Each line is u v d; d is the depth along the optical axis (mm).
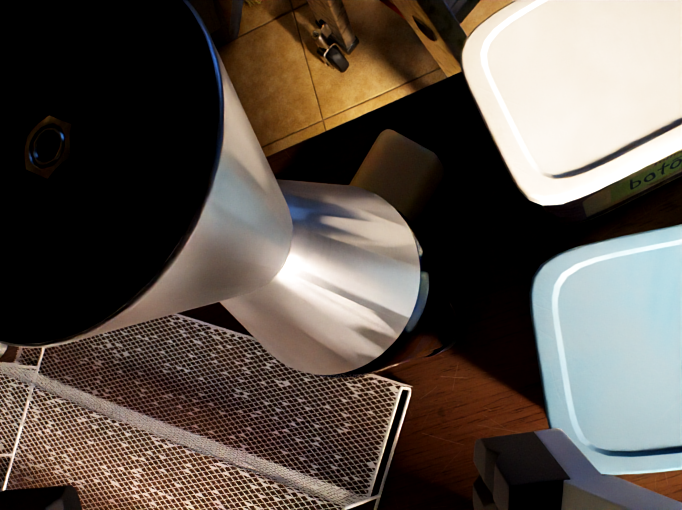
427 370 498
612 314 365
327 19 1280
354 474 505
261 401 534
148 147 142
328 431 515
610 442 358
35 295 146
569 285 374
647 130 371
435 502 484
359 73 1429
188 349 559
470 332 492
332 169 540
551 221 484
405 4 797
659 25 376
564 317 372
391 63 1410
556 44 392
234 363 545
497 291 489
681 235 358
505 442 102
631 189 423
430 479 487
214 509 535
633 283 364
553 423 365
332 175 539
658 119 370
